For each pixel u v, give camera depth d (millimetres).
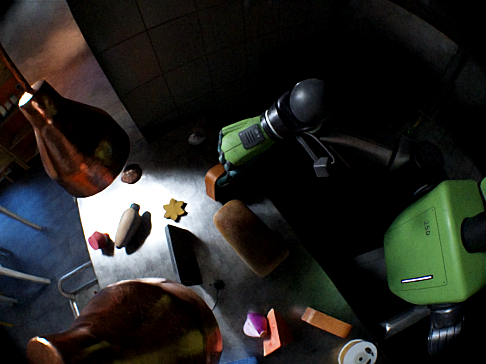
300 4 821
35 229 1804
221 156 393
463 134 1877
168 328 164
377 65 921
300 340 495
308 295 559
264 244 533
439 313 260
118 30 556
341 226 1585
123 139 380
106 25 519
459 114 1994
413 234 407
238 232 554
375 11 726
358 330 480
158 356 136
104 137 325
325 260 1351
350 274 835
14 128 2004
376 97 1020
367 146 506
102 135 322
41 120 242
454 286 240
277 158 1948
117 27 546
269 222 682
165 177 802
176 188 775
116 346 118
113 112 670
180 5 601
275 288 581
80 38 426
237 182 763
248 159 382
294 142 1958
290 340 482
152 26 612
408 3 654
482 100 1487
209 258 644
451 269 258
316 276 583
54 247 1691
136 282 211
